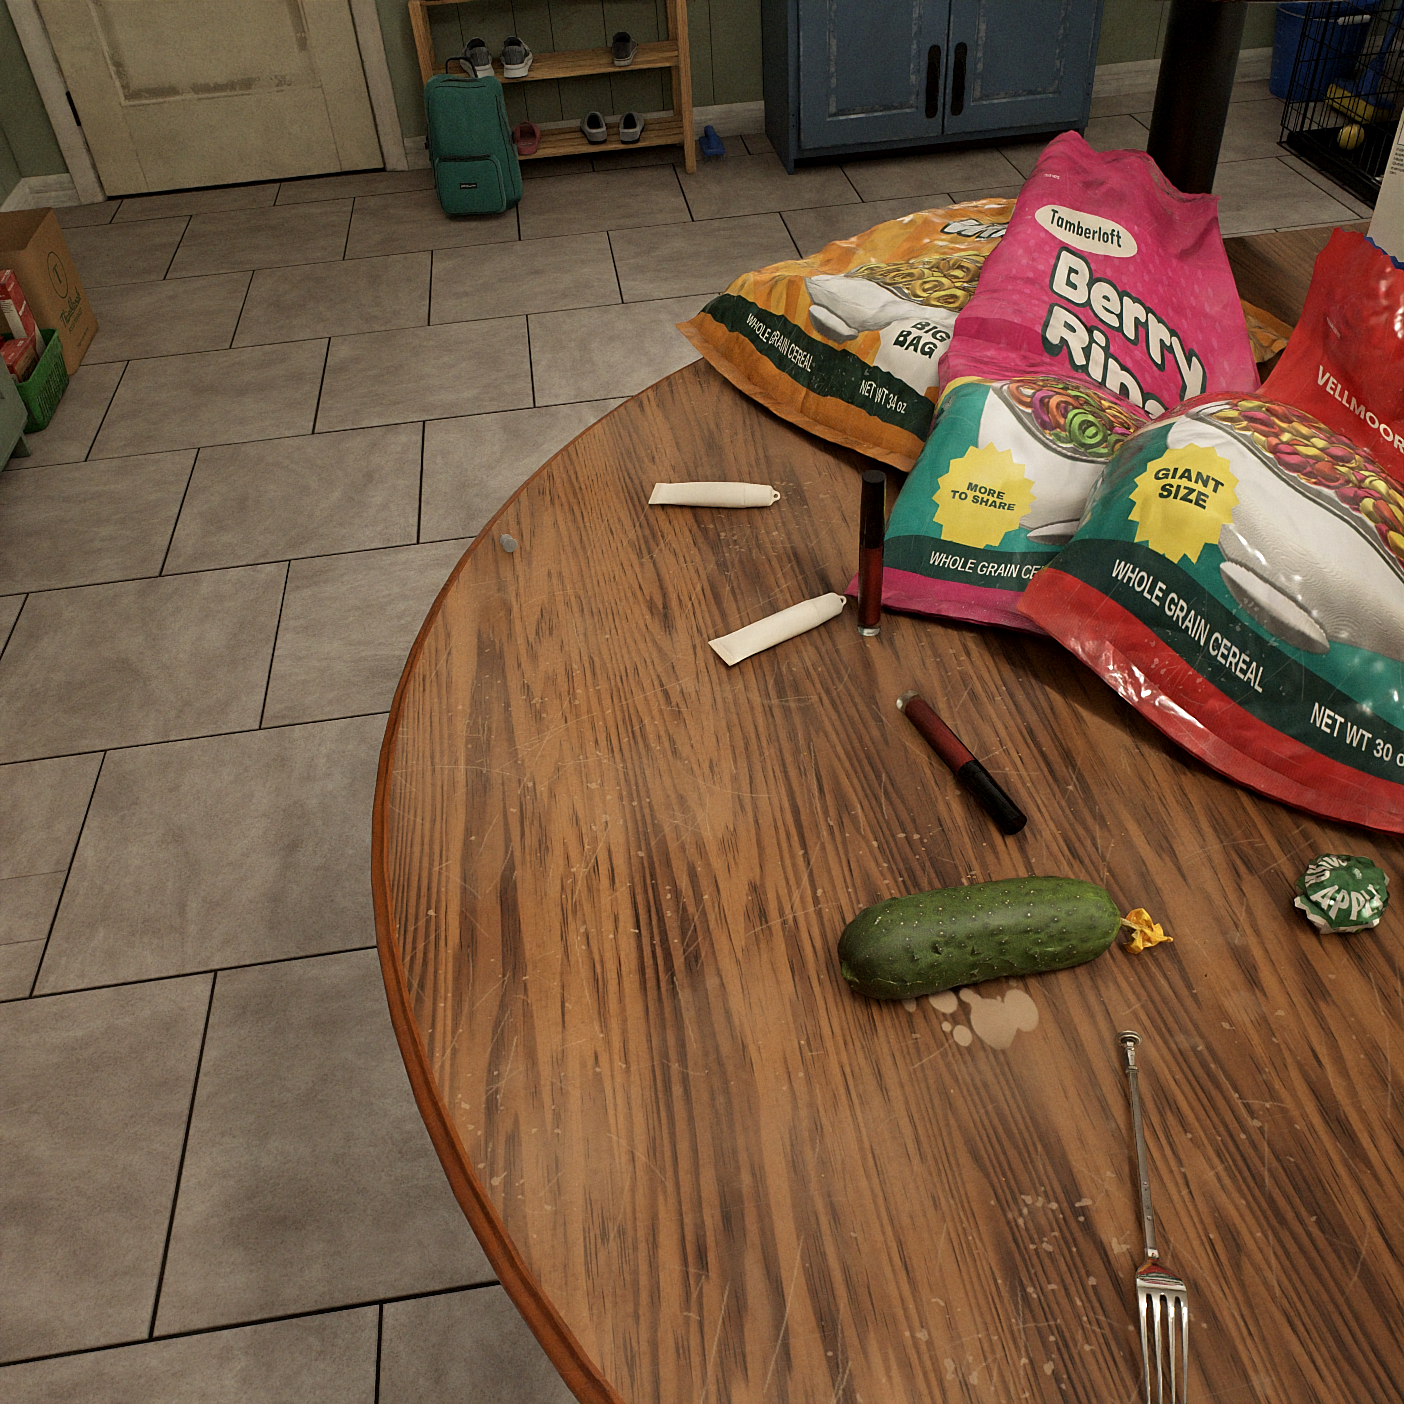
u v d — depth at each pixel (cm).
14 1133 147.9
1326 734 71.4
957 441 87.3
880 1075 61.2
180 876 176.5
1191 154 137.2
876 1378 51.0
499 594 92.1
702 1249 55.3
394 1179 141.0
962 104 354.6
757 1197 57.0
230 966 164.4
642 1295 54.0
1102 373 95.1
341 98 371.8
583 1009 65.0
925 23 339.9
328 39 361.5
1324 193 332.9
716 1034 63.4
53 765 195.0
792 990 65.1
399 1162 142.5
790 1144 58.8
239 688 206.3
